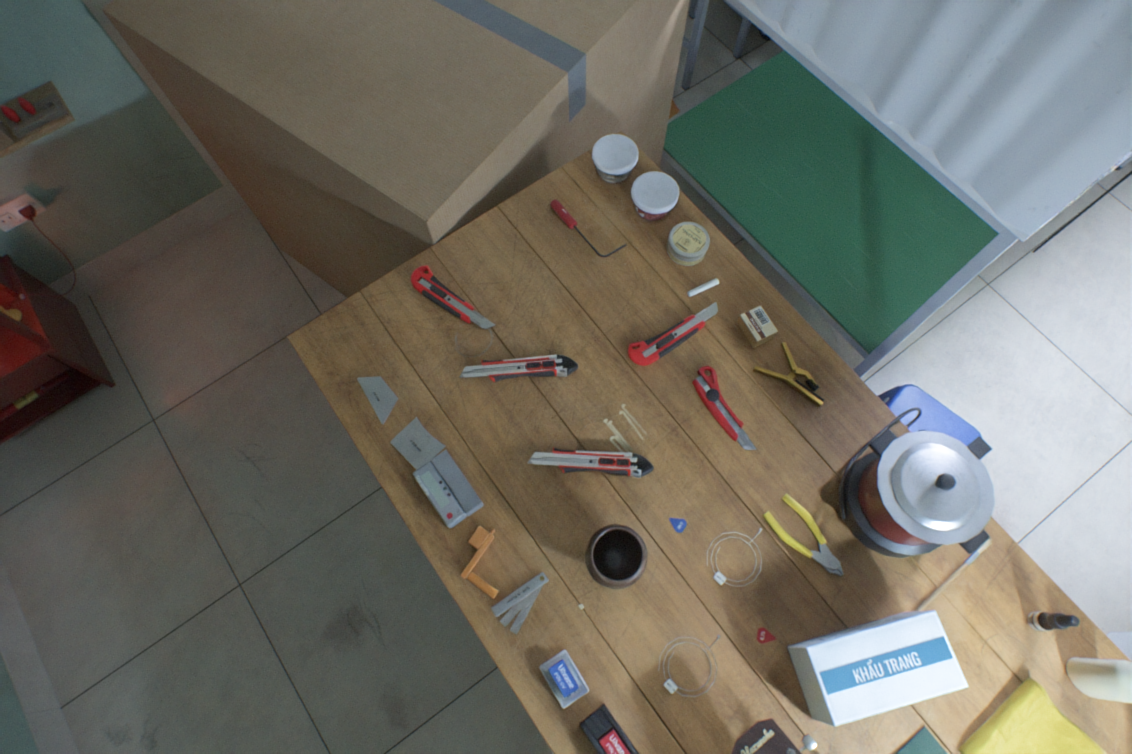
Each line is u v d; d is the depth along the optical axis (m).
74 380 2.031
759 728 0.858
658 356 1.121
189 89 1.425
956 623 0.975
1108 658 0.954
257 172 1.617
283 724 1.723
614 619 0.988
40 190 1.821
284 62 1.304
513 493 1.058
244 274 2.201
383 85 1.273
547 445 1.084
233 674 1.768
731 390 1.110
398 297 1.185
